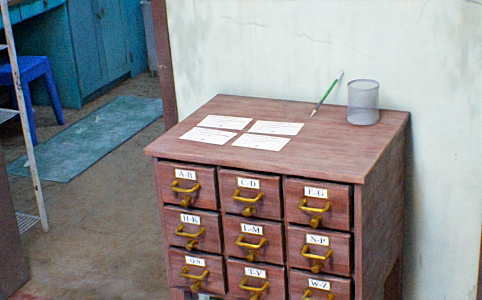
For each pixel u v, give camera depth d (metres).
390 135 1.954
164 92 2.388
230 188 1.916
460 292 2.249
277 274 1.961
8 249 3.115
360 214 1.810
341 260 1.865
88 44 5.093
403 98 2.089
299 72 2.187
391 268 2.152
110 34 5.304
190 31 2.279
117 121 4.871
